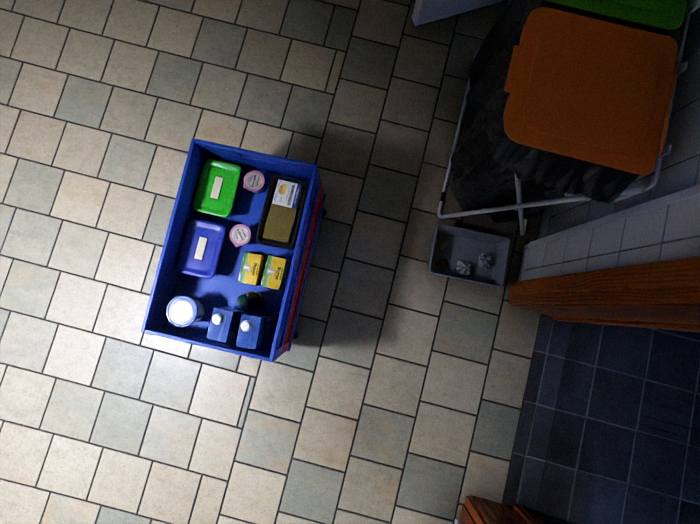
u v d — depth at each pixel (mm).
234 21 1945
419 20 1870
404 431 1747
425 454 1738
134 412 1745
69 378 1757
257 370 1770
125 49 1923
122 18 1940
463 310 1806
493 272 1822
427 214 1851
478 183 1413
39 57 1915
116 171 1859
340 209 1849
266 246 1469
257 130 1886
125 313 1790
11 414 1739
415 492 1720
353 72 1921
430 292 1813
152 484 1714
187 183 1360
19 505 1701
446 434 1748
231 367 1770
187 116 1890
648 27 1074
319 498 1714
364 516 1710
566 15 1066
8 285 1798
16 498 1703
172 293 1426
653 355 1793
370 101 1906
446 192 1863
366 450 1737
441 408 1759
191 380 1762
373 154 1879
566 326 1803
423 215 1850
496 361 1783
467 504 1685
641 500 1726
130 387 1756
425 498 1718
